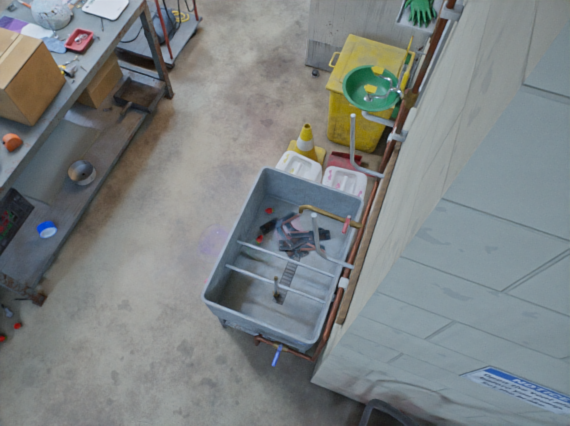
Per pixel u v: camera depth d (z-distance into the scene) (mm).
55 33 2499
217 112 3388
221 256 2209
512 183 486
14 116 2221
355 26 3124
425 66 1361
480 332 904
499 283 694
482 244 615
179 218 2997
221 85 3503
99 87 3081
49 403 2488
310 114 3397
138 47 3480
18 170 2178
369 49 2887
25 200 2701
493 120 431
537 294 679
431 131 918
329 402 2518
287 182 2489
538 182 470
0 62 2074
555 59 346
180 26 3587
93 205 3027
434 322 953
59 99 2337
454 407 1658
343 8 3032
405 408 2110
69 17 2570
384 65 2830
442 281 764
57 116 2310
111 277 2810
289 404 2510
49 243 2699
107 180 3113
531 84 372
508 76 433
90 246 2898
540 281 643
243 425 2459
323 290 2431
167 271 2834
